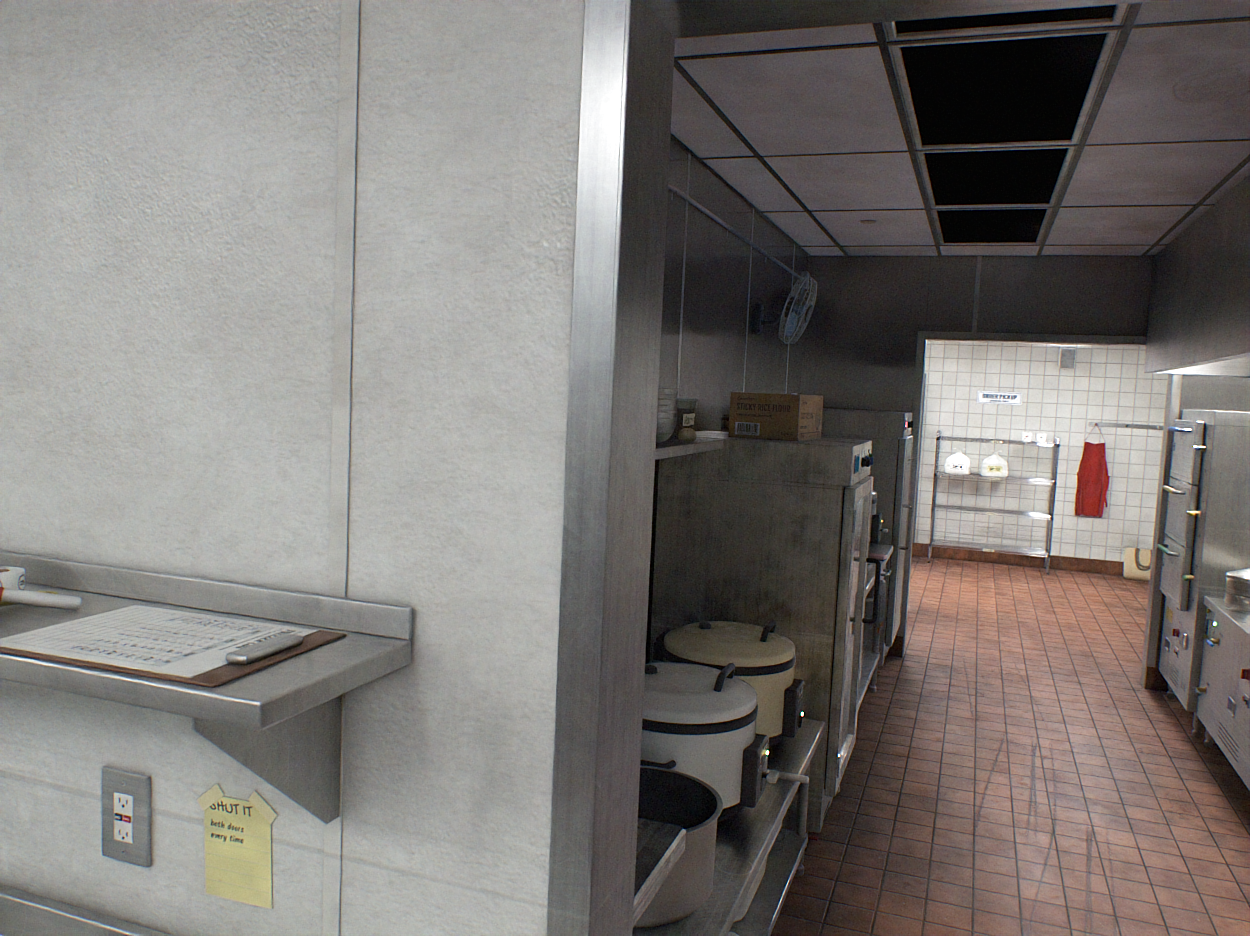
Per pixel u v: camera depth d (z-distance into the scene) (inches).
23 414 54.33
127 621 46.52
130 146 50.57
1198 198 175.01
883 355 264.66
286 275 47.77
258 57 47.53
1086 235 217.76
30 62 52.55
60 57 51.81
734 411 151.84
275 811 50.08
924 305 260.27
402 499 46.33
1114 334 245.28
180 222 49.77
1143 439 411.48
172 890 52.82
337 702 47.69
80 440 53.01
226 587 49.64
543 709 44.50
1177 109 124.26
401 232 45.44
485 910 46.21
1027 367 425.07
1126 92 118.62
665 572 151.57
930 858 150.53
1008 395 428.24
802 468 143.36
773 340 233.17
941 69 114.86
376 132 45.56
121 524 52.39
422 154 44.81
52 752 55.23
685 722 103.19
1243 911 138.26
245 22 47.66
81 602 50.64
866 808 167.99
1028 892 141.23
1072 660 273.03
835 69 115.42
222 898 51.66
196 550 50.75
